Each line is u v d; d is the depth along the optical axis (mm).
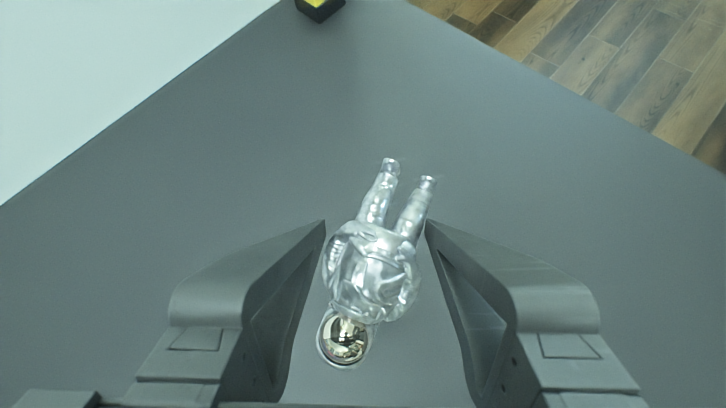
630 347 301
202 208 406
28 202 436
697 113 1245
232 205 403
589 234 346
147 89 484
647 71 1344
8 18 330
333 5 511
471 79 444
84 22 377
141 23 421
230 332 70
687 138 1208
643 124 1249
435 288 340
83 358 347
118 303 368
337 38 502
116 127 474
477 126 414
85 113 442
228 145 441
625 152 379
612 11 1494
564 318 66
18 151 413
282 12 540
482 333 98
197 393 59
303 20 526
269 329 102
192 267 376
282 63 493
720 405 278
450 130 415
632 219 348
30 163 432
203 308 71
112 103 460
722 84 1284
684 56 1355
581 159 381
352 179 401
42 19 349
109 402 61
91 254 396
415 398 302
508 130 407
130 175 437
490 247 97
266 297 83
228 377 64
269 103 464
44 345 357
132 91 469
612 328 309
